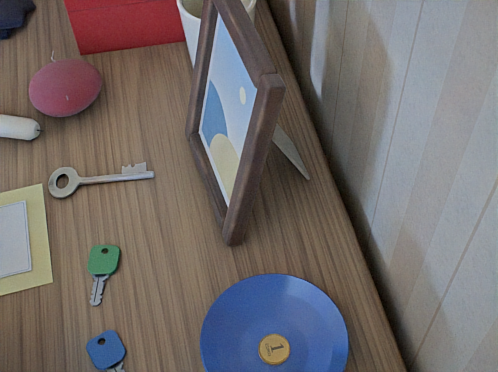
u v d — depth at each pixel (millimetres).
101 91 635
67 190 558
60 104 592
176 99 626
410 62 387
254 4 567
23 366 472
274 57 657
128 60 660
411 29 376
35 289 509
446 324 411
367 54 461
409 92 398
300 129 599
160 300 500
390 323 533
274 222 539
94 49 663
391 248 492
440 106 357
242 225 503
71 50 672
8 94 637
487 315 350
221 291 503
